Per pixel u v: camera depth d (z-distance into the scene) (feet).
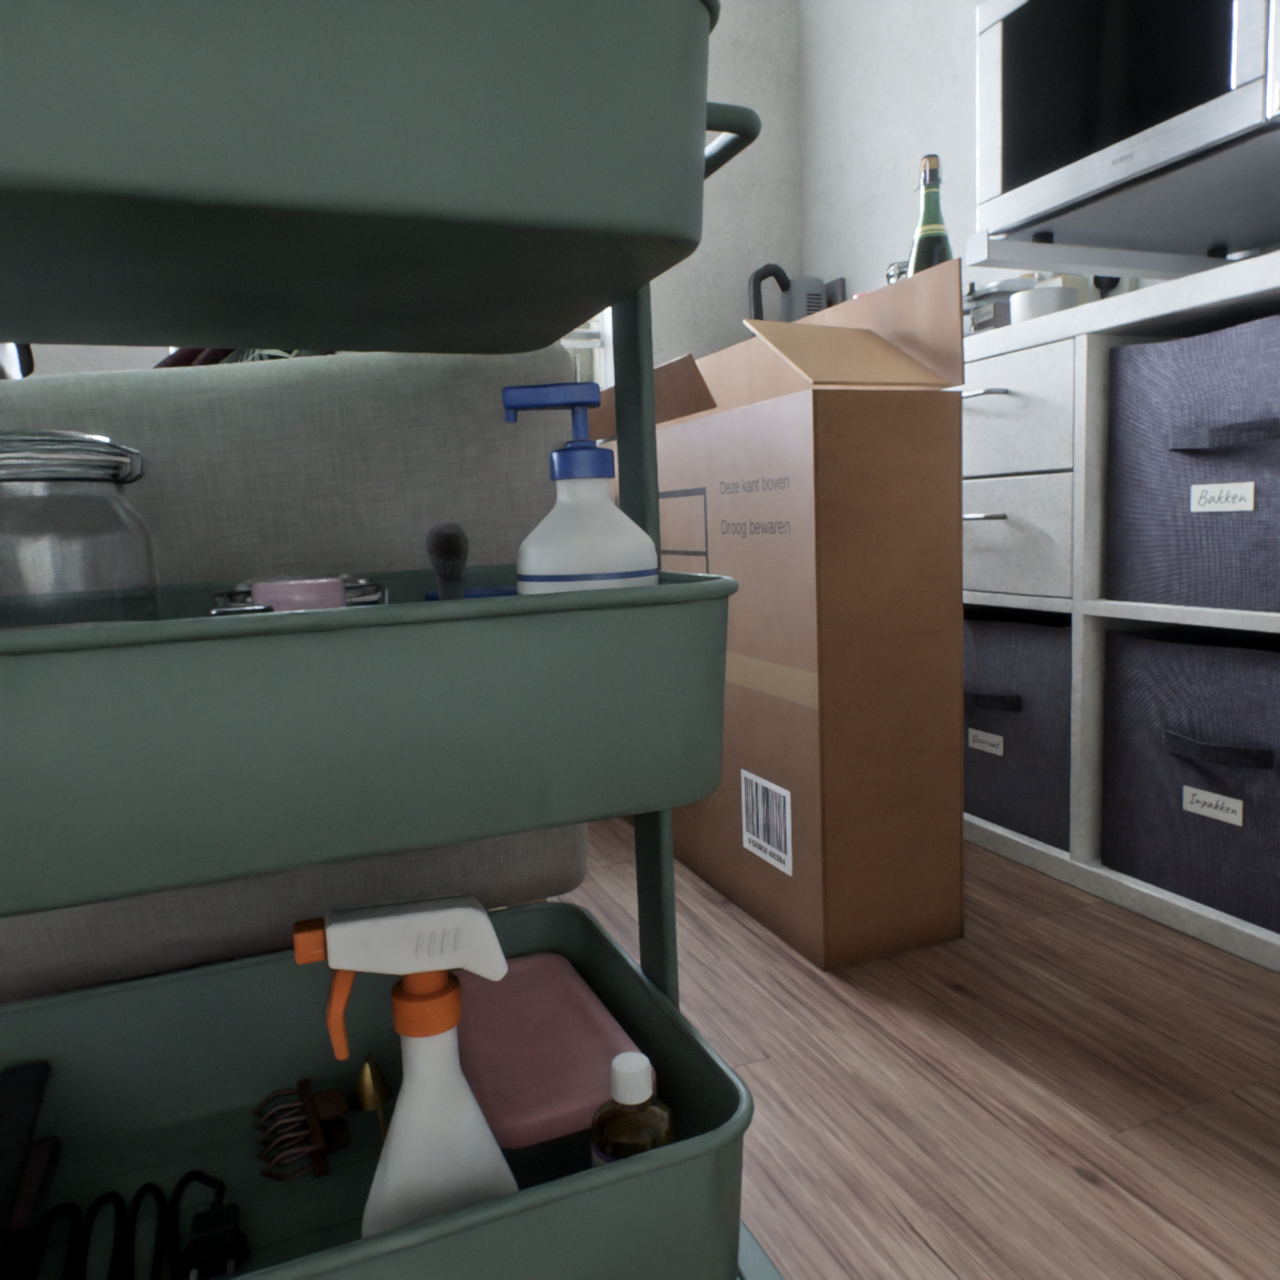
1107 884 4.138
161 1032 2.247
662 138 1.397
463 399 2.508
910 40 6.763
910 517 3.566
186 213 1.237
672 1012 1.978
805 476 3.445
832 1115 2.764
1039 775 4.536
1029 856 4.554
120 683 1.195
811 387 4.532
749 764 4.042
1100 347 4.036
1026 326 4.291
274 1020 2.338
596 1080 1.930
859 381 3.443
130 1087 2.227
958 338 3.584
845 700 3.537
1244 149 3.232
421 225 1.327
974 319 5.151
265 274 1.542
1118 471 3.982
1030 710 4.553
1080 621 4.159
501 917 2.539
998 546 4.578
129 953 2.431
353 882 2.586
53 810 1.189
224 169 1.195
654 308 7.804
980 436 4.626
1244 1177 2.441
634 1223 1.550
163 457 2.256
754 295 7.544
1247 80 3.053
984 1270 2.182
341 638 1.287
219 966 2.287
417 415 2.467
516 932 2.556
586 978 2.494
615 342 2.005
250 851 1.285
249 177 1.207
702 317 7.968
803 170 8.136
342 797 1.320
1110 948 3.715
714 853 4.444
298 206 1.241
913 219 6.895
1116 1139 2.607
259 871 1.297
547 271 1.599
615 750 1.464
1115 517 4.020
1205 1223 2.293
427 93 1.269
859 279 7.545
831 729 3.527
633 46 1.361
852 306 4.162
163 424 2.248
